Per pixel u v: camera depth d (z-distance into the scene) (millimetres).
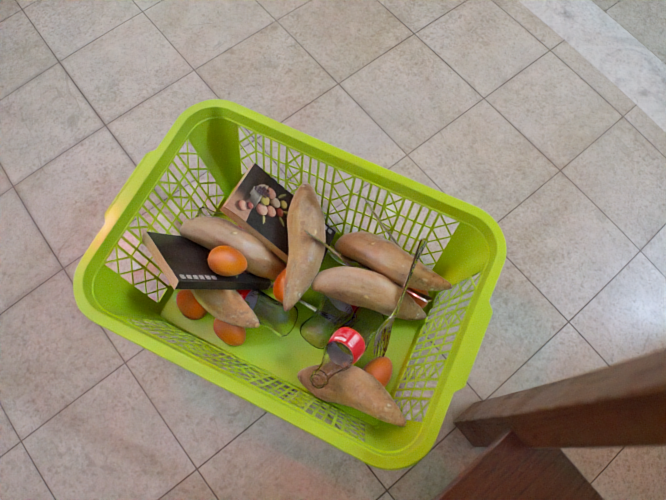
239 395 591
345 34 1020
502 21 1041
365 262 779
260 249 755
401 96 973
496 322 828
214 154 799
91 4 1043
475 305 633
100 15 1032
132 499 731
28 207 884
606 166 930
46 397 777
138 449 755
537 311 835
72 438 757
